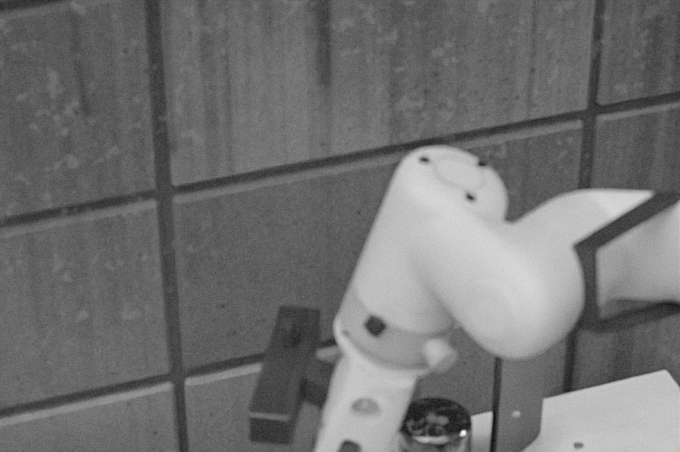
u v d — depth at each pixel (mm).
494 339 1114
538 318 1097
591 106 1660
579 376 1835
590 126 1673
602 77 1640
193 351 1651
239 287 1629
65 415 1641
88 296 1580
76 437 1659
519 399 1616
